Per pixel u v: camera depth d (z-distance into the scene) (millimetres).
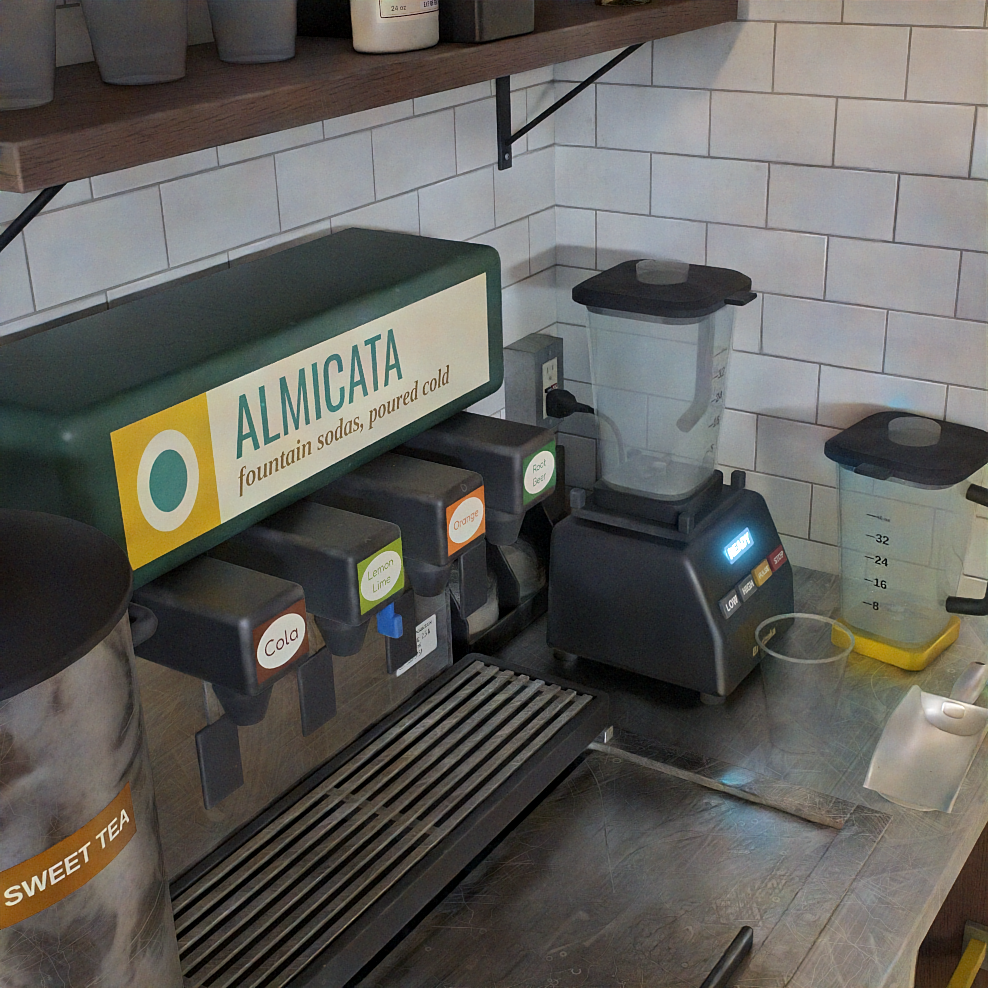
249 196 1378
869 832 1334
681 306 1424
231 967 1122
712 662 1519
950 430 1584
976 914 1861
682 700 1560
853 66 1586
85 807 669
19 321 1180
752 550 1590
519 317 1839
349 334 1167
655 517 1547
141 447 996
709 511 1565
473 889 1291
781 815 1377
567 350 1929
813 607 1743
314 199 1459
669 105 1723
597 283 1496
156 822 752
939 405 1669
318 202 1465
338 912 1216
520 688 1506
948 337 1634
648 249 1807
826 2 1578
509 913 1260
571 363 1933
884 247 1639
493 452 1276
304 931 1158
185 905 1197
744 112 1674
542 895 1281
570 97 1652
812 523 1815
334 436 1177
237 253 1380
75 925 678
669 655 1547
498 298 1347
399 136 1556
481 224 1724
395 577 1136
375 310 1193
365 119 1503
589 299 1470
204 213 1333
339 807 1333
